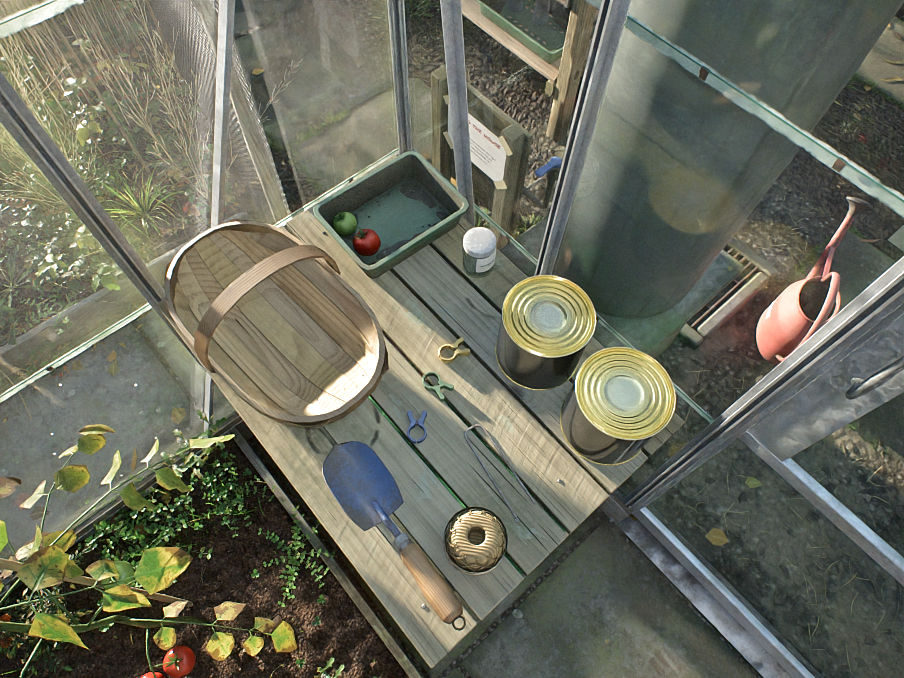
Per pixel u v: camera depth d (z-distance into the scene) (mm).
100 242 974
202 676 1392
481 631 1529
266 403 905
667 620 1546
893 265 634
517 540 900
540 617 1545
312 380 970
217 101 911
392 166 1155
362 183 1134
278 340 1013
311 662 1396
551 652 1510
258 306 1039
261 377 961
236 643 1417
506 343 941
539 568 1598
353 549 892
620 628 1536
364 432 971
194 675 1393
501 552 844
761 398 914
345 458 951
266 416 890
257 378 951
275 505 1558
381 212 1162
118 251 1007
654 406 867
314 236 1140
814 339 772
